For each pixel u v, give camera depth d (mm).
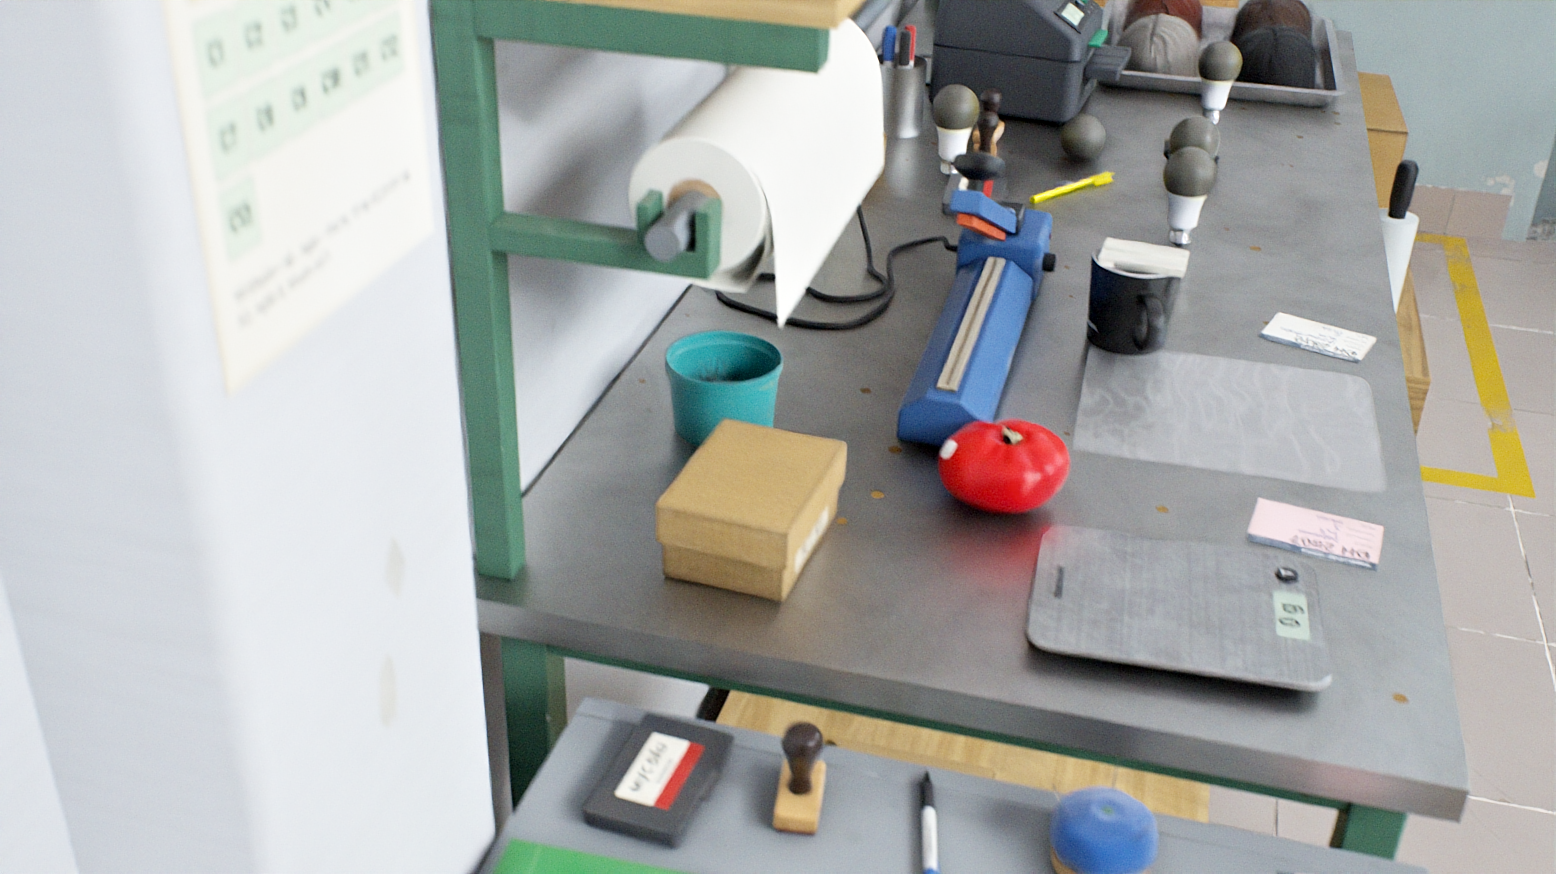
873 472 1406
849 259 1817
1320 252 1878
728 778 1143
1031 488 1308
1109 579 1240
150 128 610
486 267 1111
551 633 1218
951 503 1364
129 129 606
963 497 1329
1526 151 3956
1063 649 1162
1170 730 1112
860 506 1356
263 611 746
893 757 1986
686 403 1416
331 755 837
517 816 1103
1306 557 1308
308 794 819
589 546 1290
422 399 876
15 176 628
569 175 1362
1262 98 2371
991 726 1149
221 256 666
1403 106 3982
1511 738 2354
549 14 1007
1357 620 1234
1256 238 1910
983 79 2249
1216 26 2733
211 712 750
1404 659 1192
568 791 1126
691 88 1658
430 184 844
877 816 1114
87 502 704
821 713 2079
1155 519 1352
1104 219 1948
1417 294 3755
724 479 1256
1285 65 2366
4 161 626
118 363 661
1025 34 2200
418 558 903
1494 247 4025
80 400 676
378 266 801
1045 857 1084
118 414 674
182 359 657
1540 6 3791
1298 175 2107
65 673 764
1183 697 1144
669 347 1582
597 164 1424
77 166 618
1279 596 1226
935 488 1385
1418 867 1087
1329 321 1711
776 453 1293
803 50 975
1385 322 1713
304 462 761
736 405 1404
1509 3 3806
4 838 776
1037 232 1699
